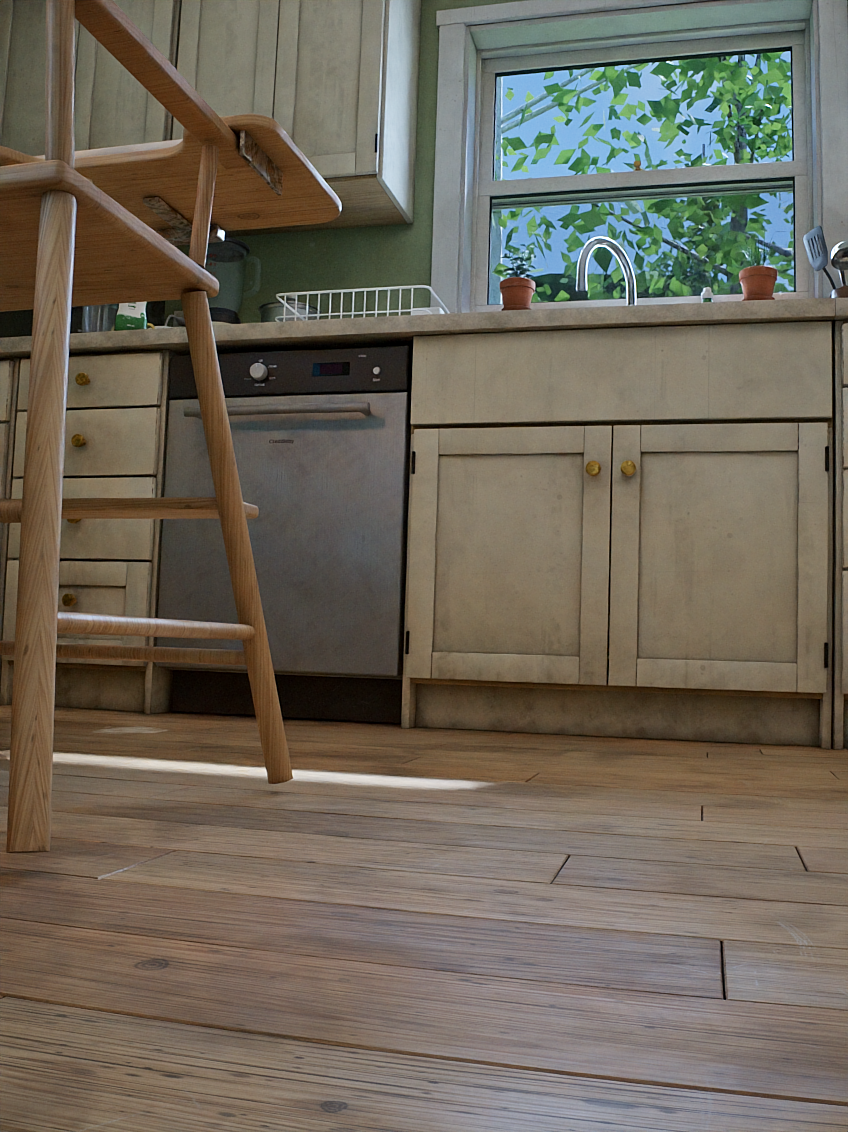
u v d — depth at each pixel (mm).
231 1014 509
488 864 893
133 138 2973
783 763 1815
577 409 2288
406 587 2373
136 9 3008
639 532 2243
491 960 616
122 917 680
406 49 2985
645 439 2247
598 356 2286
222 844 940
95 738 1863
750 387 2201
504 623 2299
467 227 3086
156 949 611
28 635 827
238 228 1546
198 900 734
